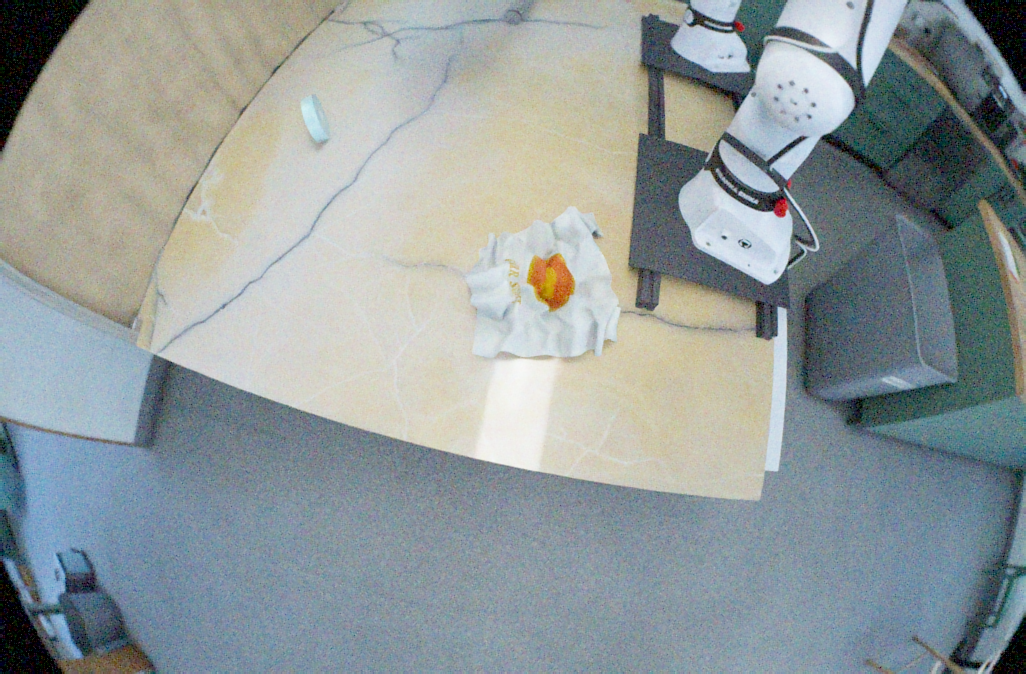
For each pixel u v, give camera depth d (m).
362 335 0.569
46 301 0.281
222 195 0.647
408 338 0.568
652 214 0.583
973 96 0.572
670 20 0.817
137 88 0.352
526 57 0.735
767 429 0.538
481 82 0.708
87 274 0.401
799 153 0.359
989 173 0.847
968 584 0.920
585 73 0.721
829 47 0.184
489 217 0.618
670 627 1.059
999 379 0.466
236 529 1.111
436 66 0.728
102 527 1.030
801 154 0.361
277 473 1.174
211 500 1.132
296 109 0.706
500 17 0.791
